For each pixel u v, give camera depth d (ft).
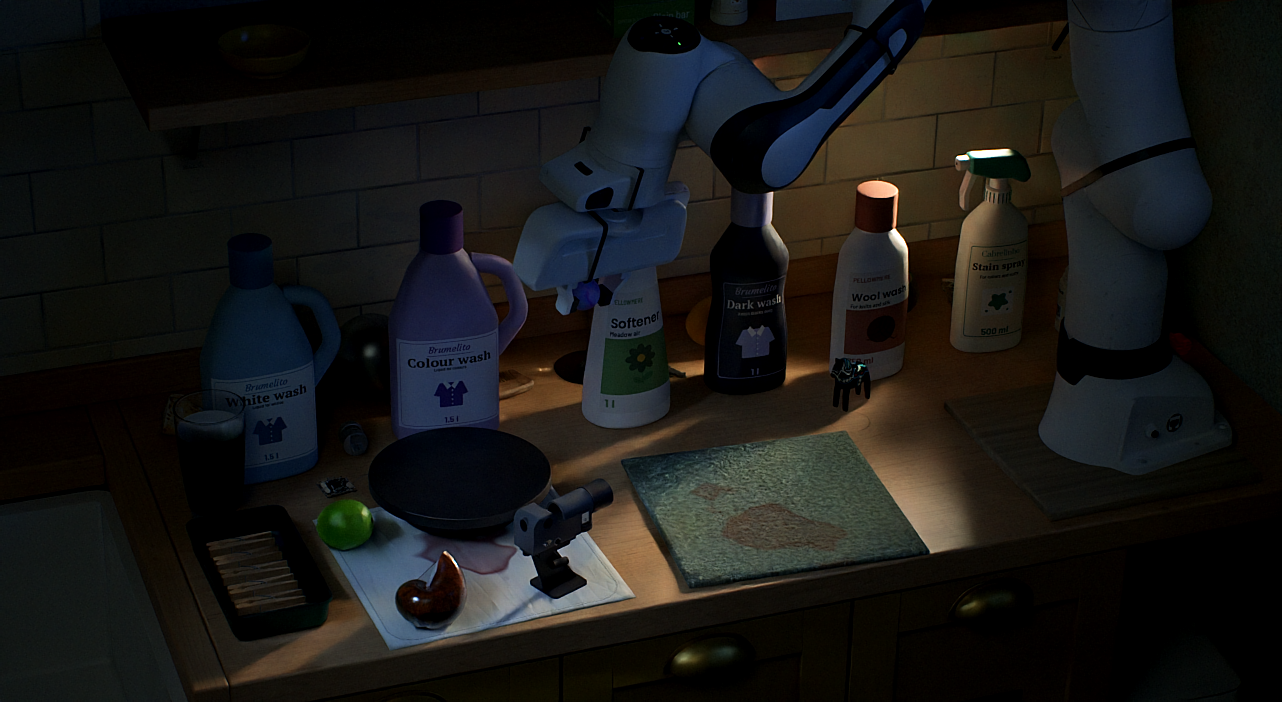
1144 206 9.458
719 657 9.476
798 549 9.652
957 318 10.953
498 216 10.768
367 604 9.320
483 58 9.564
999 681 10.123
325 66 9.476
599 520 9.831
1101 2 9.305
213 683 8.900
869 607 9.702
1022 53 11.262
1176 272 11.235
